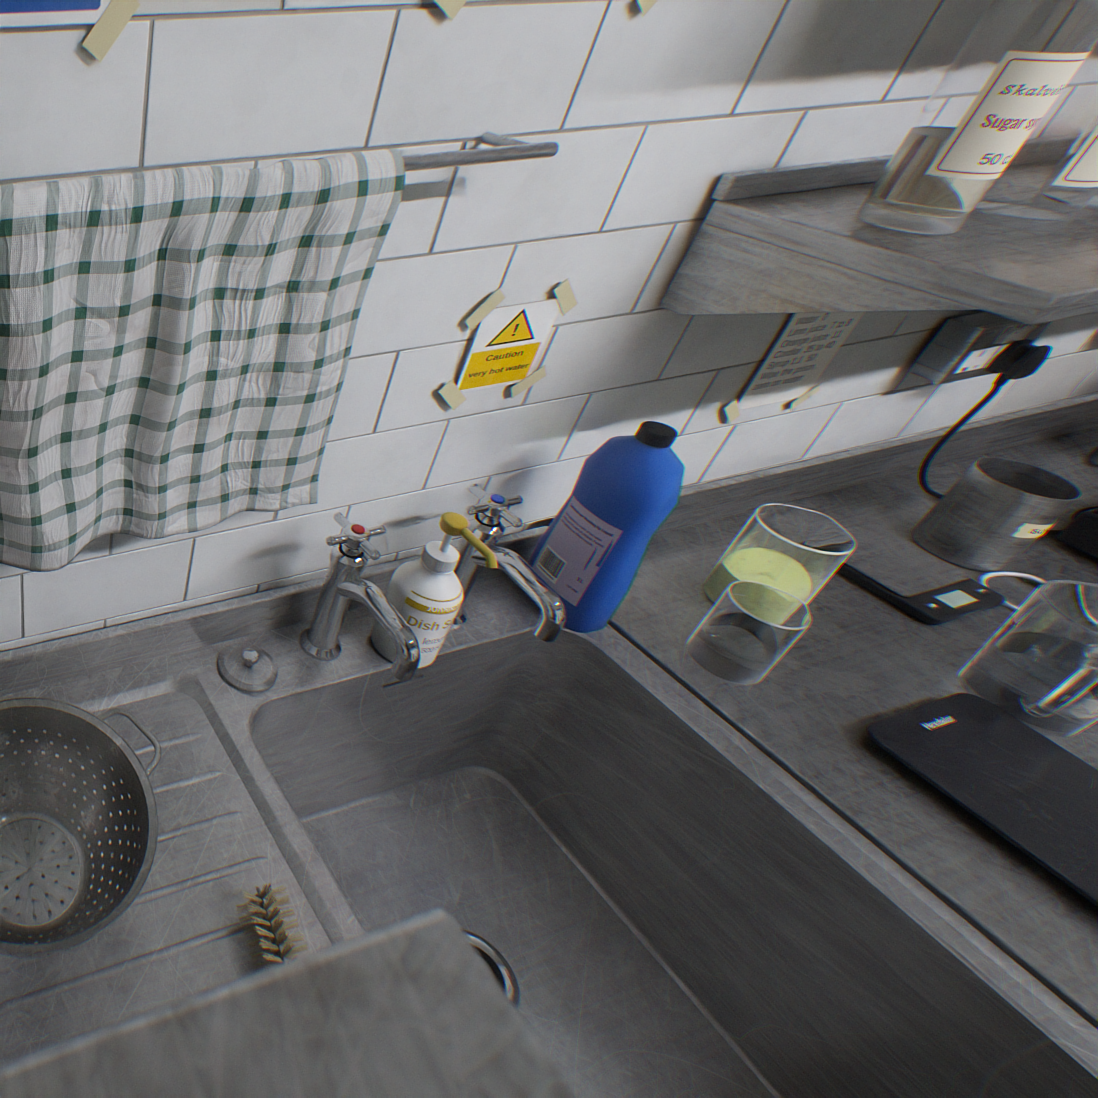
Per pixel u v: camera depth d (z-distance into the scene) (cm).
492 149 58.0
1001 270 58.4
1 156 53.5
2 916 63.1
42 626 83.8
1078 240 63.6
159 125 55.4
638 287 79.7
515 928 88.3
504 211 68.8
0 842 68.2
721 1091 75.7
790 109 71.7
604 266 76.5
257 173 52.8
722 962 79.1
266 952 60.6
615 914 89.4
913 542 101.6
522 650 92.3
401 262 68.9
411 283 70.6
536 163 66.8
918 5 68.8
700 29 63.7
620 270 77.4
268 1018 12.4
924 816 70.6
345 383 75.7
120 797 65.8
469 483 90.9
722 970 79.2
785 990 73.7
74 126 53.8
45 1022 58.7
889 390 105.9
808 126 73.3
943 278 59.7
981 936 62.1
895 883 65.8
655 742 83.0
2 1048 57.4
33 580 79.2
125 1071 11.9
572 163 67.9
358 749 94.1
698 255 77.0
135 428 63.2
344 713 88.5
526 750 99.5
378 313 71.6
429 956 13.1
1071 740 76.9
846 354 97.7
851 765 74.9
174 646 86.7
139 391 61.4
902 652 86.4
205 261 55.6
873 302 64.6
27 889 64.9
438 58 58.5
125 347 58.0
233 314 58.7
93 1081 11.8
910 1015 64.7
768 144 73.3
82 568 80.3
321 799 98.5
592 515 83.5
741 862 76.1
